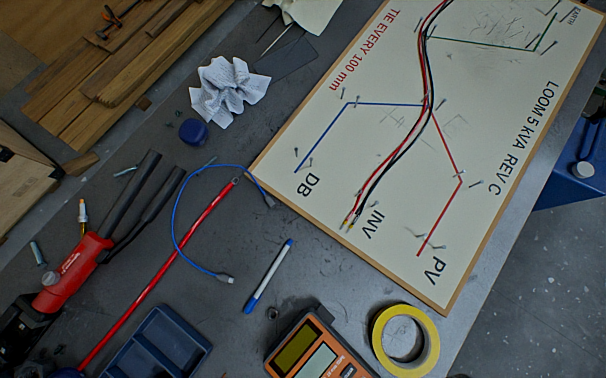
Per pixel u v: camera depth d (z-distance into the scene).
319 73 0.574
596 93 1.409
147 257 0.479
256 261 0.473
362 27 0.604
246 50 0.594
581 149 1.019
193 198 0.506
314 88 0.546
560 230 1.356
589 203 1.389
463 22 0.582
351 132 0.518
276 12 0.621
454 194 0.481
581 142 1.026
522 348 1.220
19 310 0.423
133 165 0.527
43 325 0.436
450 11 0.591
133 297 0.462
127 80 1.454
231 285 0.463
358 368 0.387
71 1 1.578
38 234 0.494
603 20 0.576
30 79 1.665
